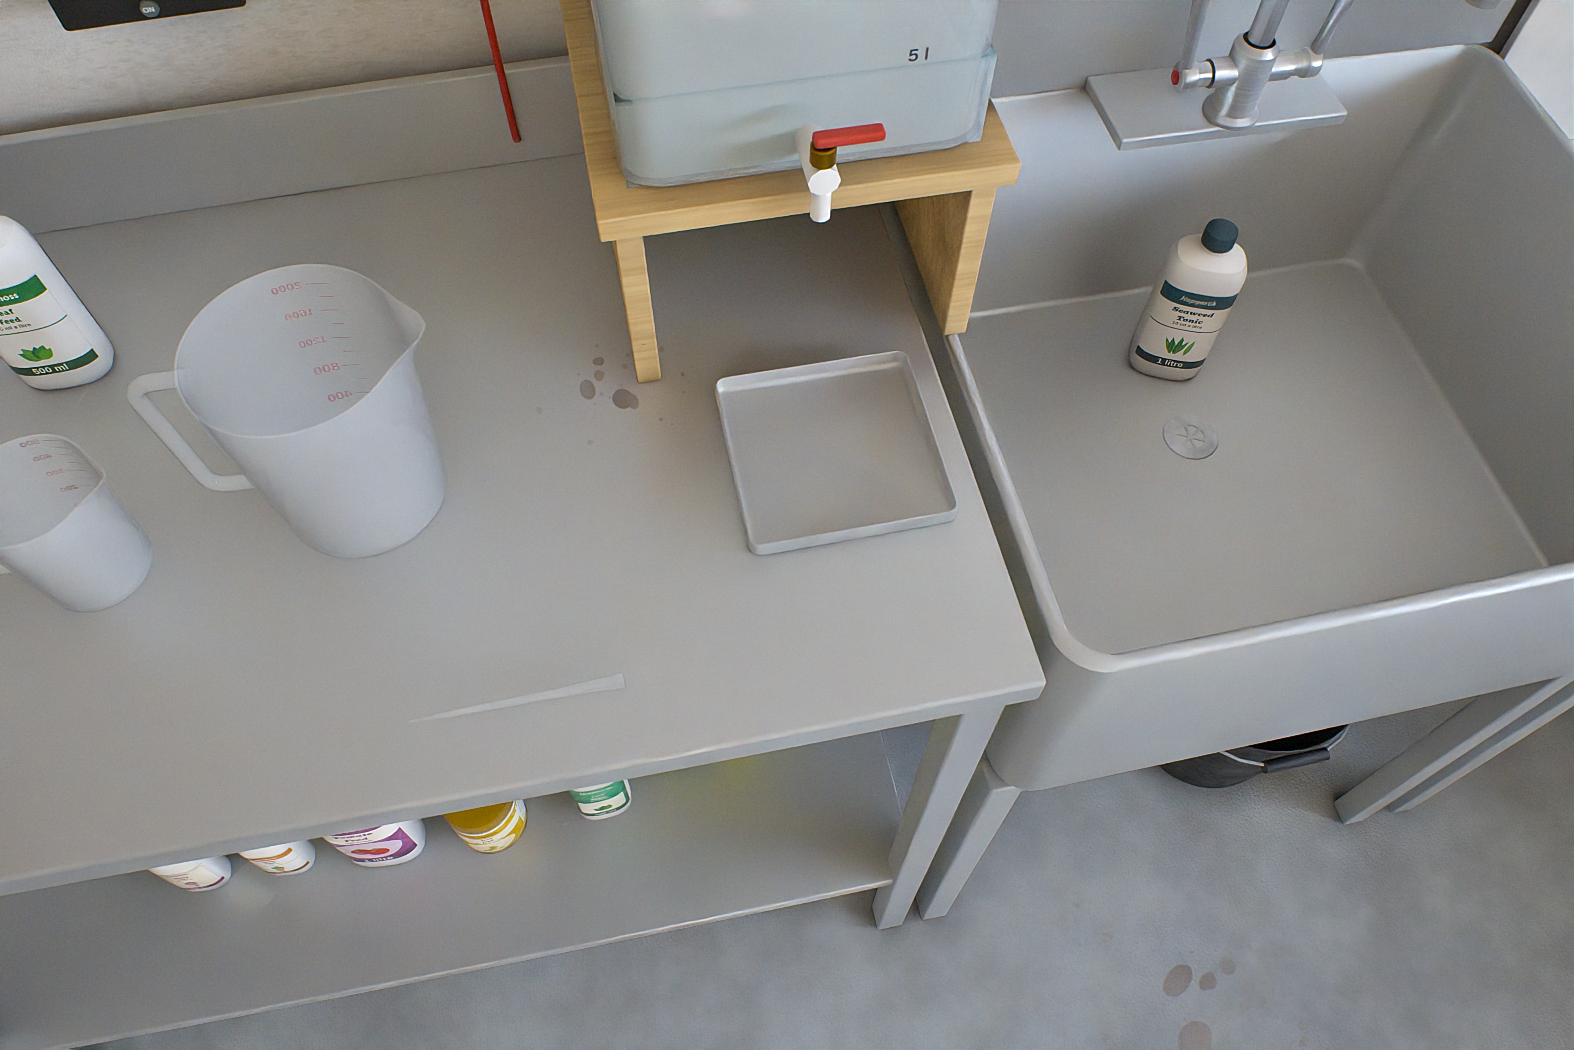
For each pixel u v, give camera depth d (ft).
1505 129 3.816
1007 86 3.619
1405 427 4.243
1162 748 3.390
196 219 3.345
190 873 4.193
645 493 2.856
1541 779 5.540
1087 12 3.434
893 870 4.403
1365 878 5.287
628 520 2.815
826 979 5.044
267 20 3.033
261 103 3.124
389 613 2.676
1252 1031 4.937
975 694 2.586
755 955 5.094
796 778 4.678
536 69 3.211
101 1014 4.166
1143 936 5.148
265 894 4.407
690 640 2.648
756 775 4.683
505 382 3.034
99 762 2.477
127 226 3.330
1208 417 4.256
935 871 4.660
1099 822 5.422
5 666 2.593
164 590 2.701
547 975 5.039
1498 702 4.215
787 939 5.132
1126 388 4.323
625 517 2.819
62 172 3.156
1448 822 5.427
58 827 2.400
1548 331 3.777
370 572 2.732
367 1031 4.906
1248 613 3.830
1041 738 3.108
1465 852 5.351
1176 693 2.897
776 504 2.831
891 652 2.637
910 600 2.707
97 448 2.914
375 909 4.385
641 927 4.364
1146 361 4.282
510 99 3.212
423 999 4.979
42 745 2.495
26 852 2.371
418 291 3.200
